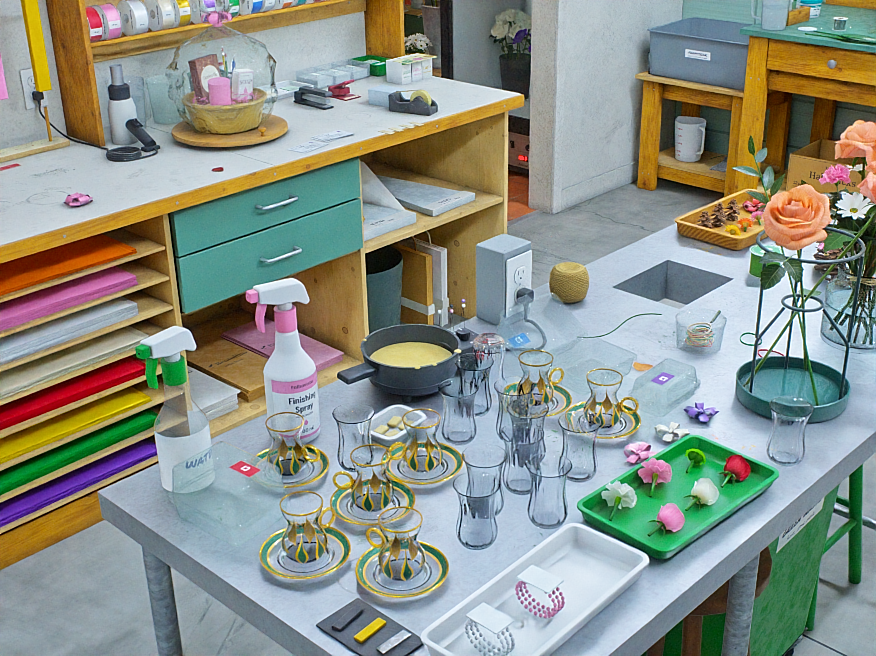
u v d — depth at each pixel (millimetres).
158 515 1616
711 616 2294
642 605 1421
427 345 1989
